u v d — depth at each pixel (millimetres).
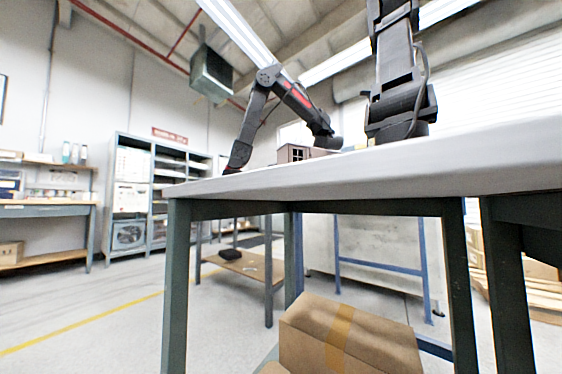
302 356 453
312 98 3854
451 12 1721
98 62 2531
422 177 105
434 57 2331
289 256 753
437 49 2267
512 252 363
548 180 122
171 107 3364
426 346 551
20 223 1928
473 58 2272
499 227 375
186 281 371
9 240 1867
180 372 351
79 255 1954
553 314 1145
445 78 2433
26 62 2017
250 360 827
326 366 415
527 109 1977
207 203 434
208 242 3419
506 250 368
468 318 417
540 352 857
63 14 2125
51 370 785
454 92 2369
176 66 2793
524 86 2000
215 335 987
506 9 1910
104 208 2418
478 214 2161
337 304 576
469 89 2277
